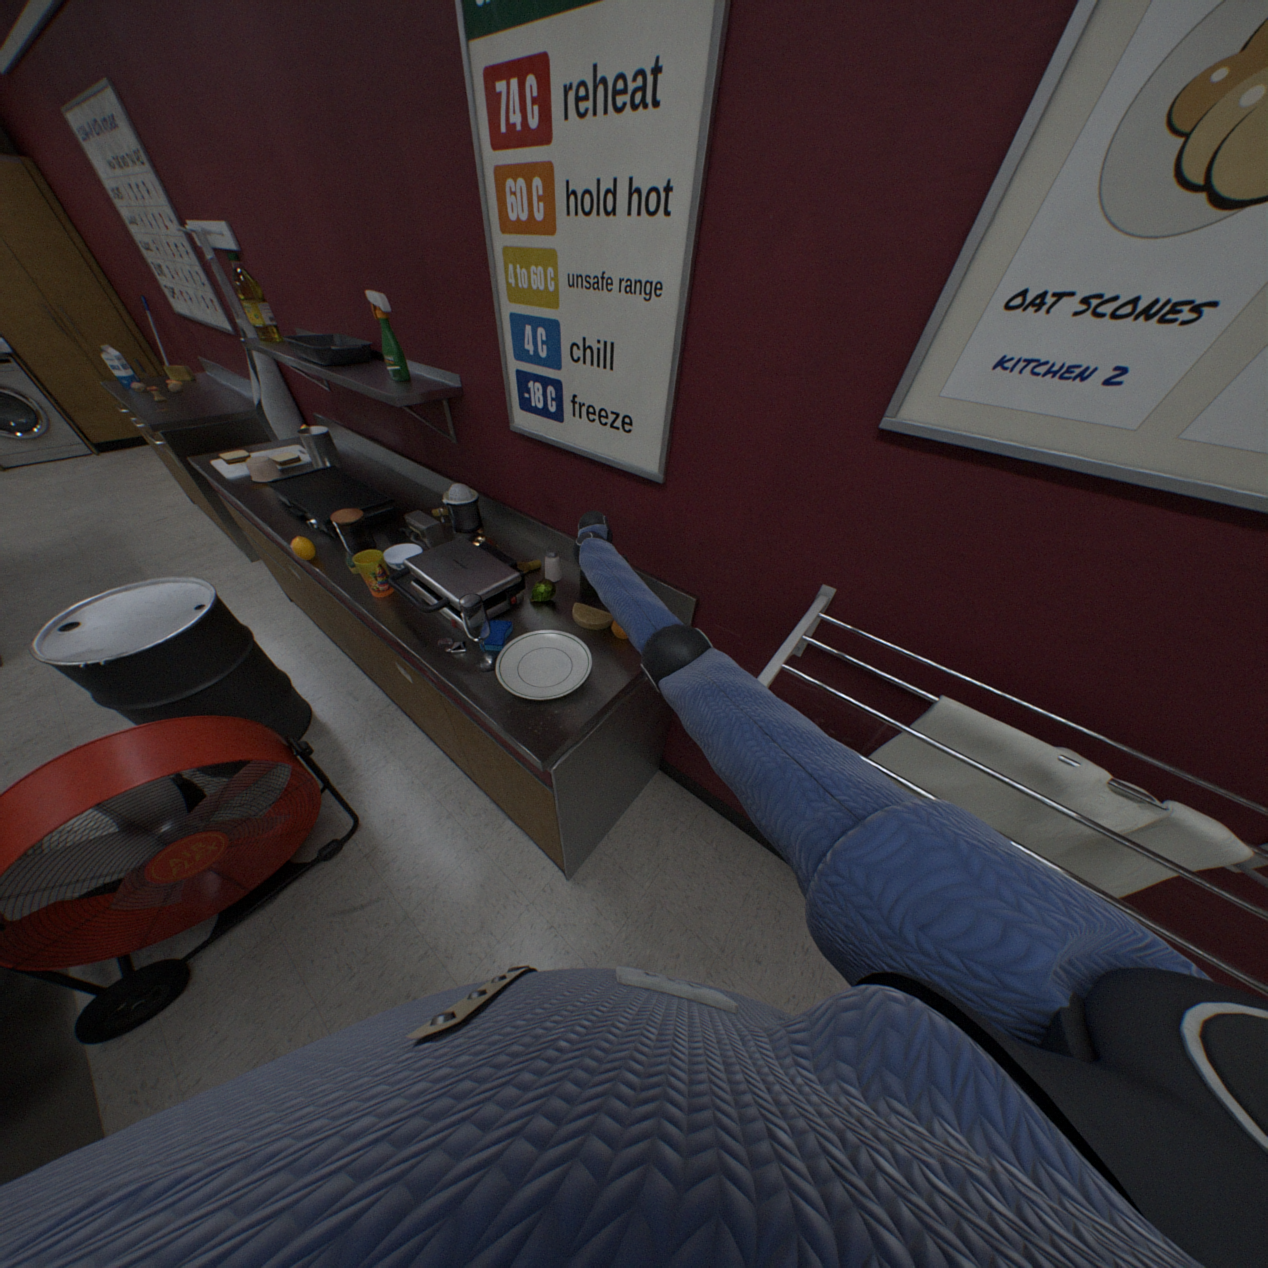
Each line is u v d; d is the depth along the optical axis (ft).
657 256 2.487
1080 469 1.835
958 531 2.283
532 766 3.210
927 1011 0.454
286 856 4.569
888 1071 0.396
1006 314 1.752
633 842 5.271
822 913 0.793
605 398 3.253
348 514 4.381
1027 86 1.472
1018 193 1.578
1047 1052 0.427
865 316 2.063
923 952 0.621
